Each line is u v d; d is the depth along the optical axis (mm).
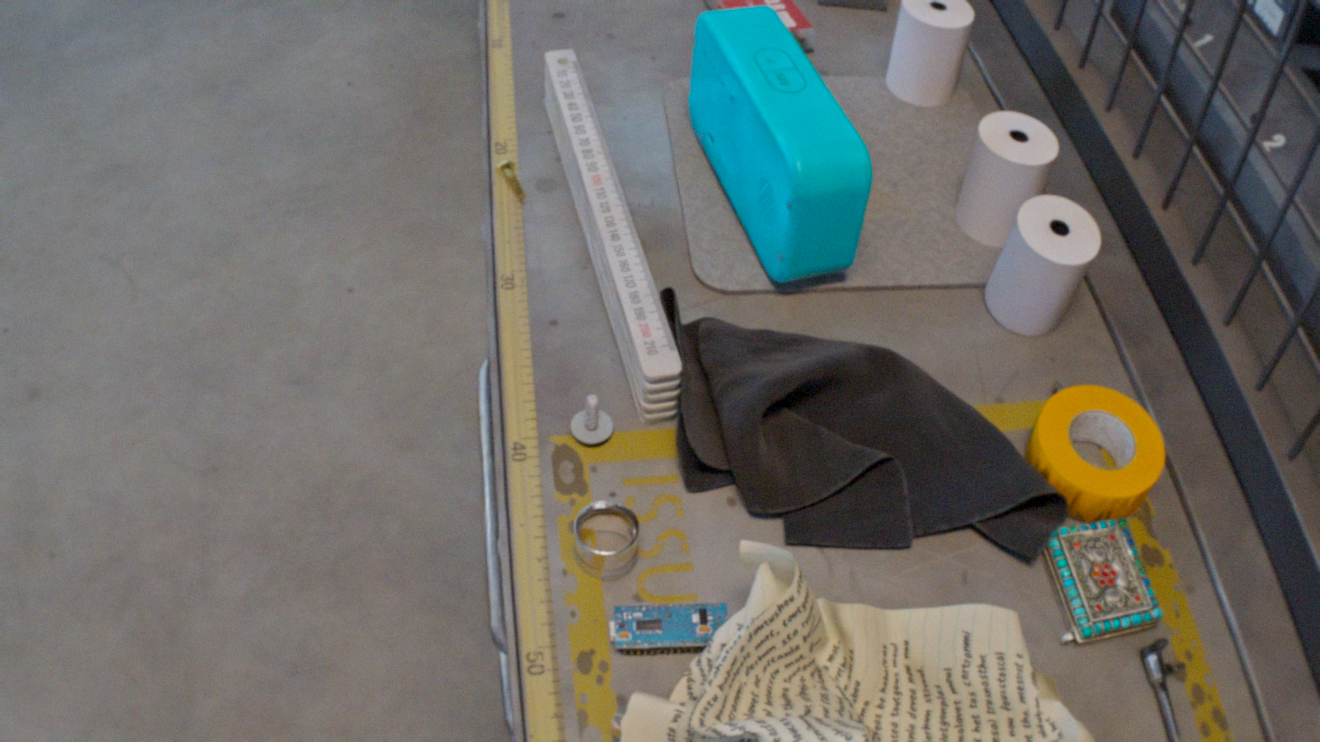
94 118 2076
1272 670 446
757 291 577
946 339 567
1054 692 431
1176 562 489
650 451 515
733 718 397
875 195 626
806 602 411
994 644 427
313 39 2248
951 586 478
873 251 598
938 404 519
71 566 1458
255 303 1787
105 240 1862
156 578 1462
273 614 1446
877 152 650
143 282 1804
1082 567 473
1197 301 541
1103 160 626
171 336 1734
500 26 715
